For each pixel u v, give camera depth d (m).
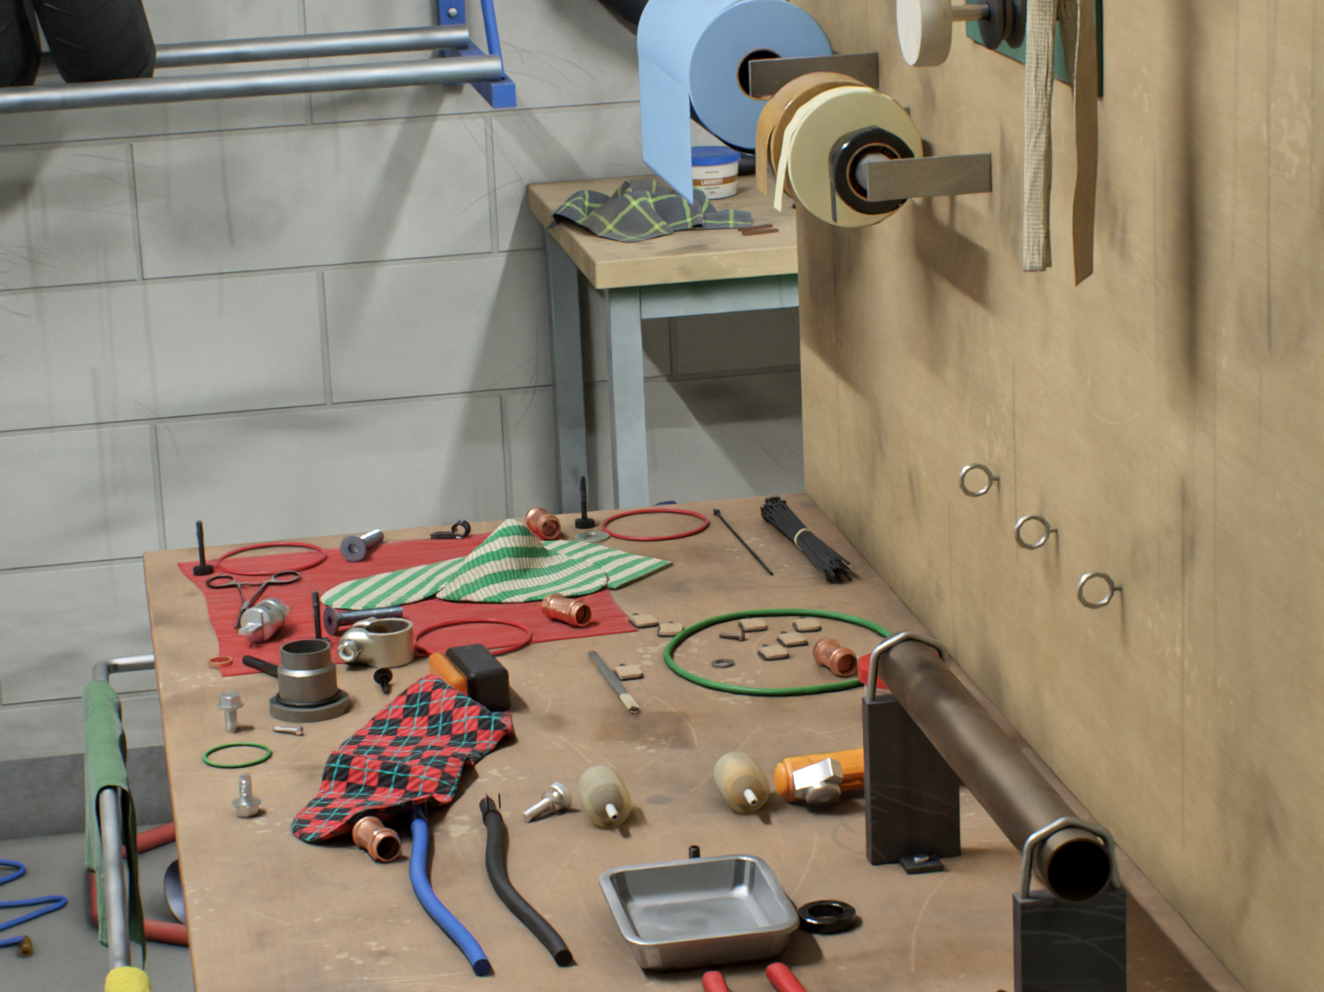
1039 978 1.807
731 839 2.205
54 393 4.632
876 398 2.722
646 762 2.356
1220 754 1.943
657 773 2.333
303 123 4.599
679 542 2.893
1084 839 1.779
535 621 2.687
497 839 2.194
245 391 4.680
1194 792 1.997
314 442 4.718
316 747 2.417
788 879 2.133
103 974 4.298
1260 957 1.905
